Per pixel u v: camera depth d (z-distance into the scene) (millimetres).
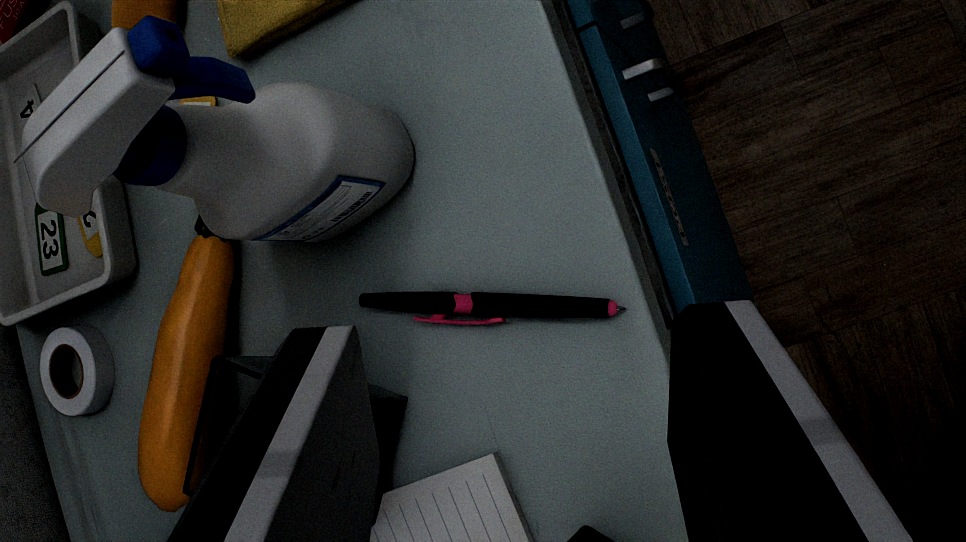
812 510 55
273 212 388
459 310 437
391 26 466
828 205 1158
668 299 673
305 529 67
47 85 578
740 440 66
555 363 428
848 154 1146
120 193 538
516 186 436
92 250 552
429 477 447
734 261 1044
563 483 426
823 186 1161
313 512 70
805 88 1170
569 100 425
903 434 1113
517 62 436
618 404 415
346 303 476
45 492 584
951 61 1086
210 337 475
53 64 576
